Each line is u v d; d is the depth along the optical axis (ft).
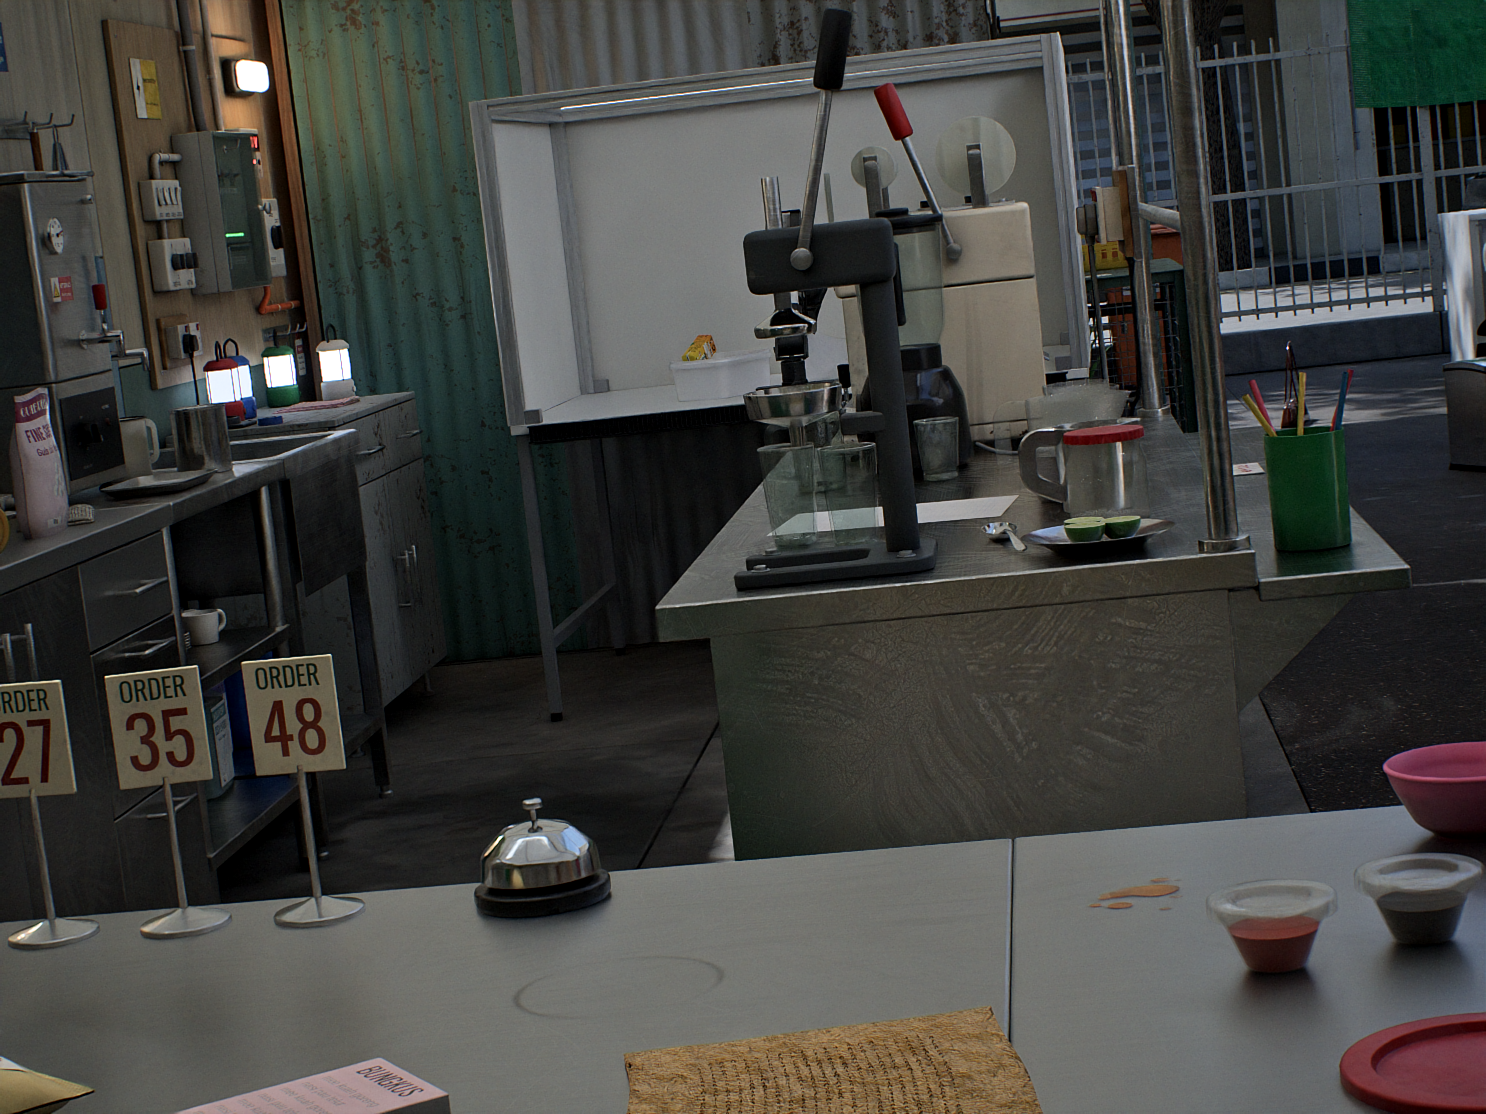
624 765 21.519
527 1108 4.462
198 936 5.850
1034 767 9.827
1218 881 5.379
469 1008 5.076
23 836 13.752
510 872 5.709
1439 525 29.557
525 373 24.235
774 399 9.968
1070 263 22.668
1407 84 51.326
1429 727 19.658
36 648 14.167
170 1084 4.811
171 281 22.963
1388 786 18.020
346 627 22.921
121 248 22.440
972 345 14.041
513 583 27.420
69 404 17.054
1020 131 25.918
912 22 26.272
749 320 26.486
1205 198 9.466
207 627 18.327
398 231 27.084
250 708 5.873
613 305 26.633
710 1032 4.763
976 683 9.807
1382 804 17.554
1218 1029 4.471
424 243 27.071
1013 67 25.717
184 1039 5.081
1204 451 9.584
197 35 24.898
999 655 9.785
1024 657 9.777
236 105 25.924
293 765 5.876
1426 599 25.019
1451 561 27.043
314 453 19.716
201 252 23.925
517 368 23.344
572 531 27.262
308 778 19.026
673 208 26.431
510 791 20.977
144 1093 4.775
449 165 26.917
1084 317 22.684
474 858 18.886
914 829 9.902
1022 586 9.645
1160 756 9.775
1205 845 5.670
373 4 26.812
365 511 23.403
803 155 26.205
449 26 26.764
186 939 5.836
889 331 10.013
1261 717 20.649
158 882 15.672
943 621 9.790
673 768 21.191
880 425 10.055
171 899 15.864
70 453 16.989
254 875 19.117
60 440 16.897
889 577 9.857
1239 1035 4.429
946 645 9.800
